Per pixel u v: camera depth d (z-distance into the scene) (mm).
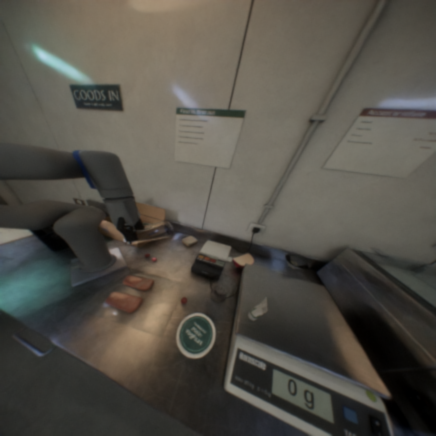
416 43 313
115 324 369
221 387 288
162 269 580
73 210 455
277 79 411
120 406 640
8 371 691
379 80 356
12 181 1308
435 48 309
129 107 592
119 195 318
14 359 732
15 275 463
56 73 613
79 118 701
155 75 502
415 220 489
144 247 707
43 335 328
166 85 507
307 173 516
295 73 394
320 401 258
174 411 252
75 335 336
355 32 330
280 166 532
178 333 302
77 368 733
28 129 861
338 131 430
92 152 261
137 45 472
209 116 514
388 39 321
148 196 844
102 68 544
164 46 451
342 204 535
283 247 731
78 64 564
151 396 265
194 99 503
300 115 437
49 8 494
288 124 458
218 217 761
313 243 663
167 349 335
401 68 336
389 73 345
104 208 1030
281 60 389
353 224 561
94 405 633
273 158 525
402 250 555
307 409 252
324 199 545
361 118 398
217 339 369
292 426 255
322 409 252
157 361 312
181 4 392
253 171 573
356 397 263
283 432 247
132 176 798
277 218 653
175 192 762
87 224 401
